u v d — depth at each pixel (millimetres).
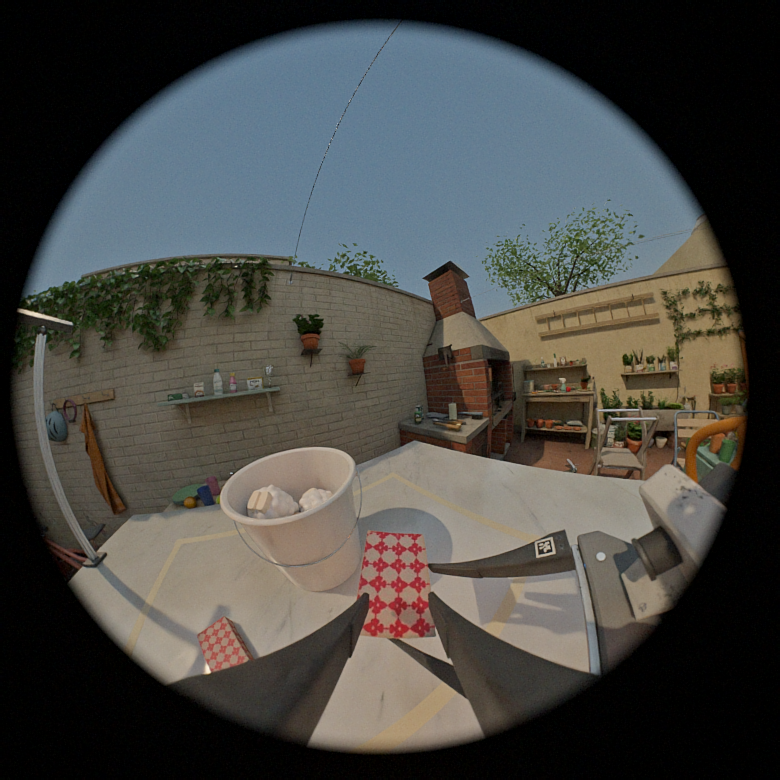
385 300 1603
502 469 494
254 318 914
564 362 1567
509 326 2356
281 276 1008
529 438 2050
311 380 1159
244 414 870
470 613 96
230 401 819
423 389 1859
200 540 196
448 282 1805
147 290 382
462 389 1482
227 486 191
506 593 106
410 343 1774
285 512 219
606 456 530
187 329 627
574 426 1408
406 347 1734
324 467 383
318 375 1192
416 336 1841
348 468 315
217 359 770
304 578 156
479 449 1165
